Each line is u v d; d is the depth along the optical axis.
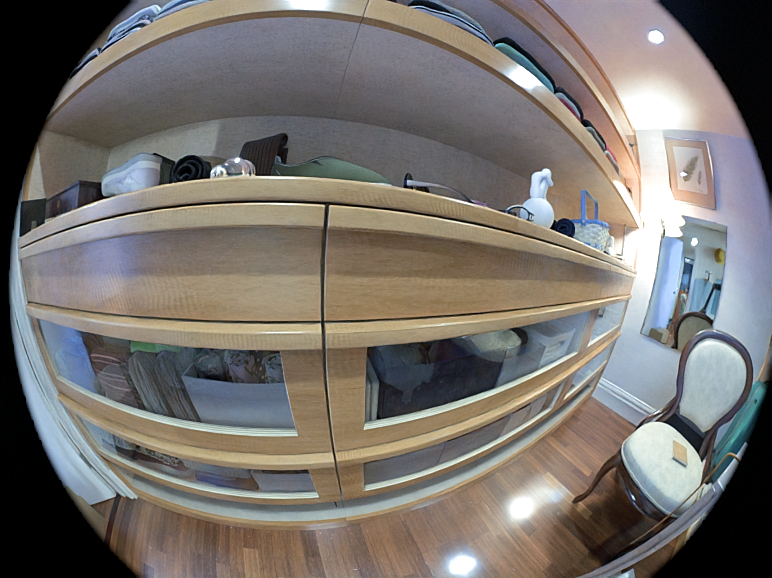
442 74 0.319
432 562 0.347
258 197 0.197
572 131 0.371
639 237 0.884
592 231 0.575
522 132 0.484
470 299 0.360
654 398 0.655
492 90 0.335
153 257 0.170
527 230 0.343
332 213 0.231
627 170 0.790
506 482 0.688
